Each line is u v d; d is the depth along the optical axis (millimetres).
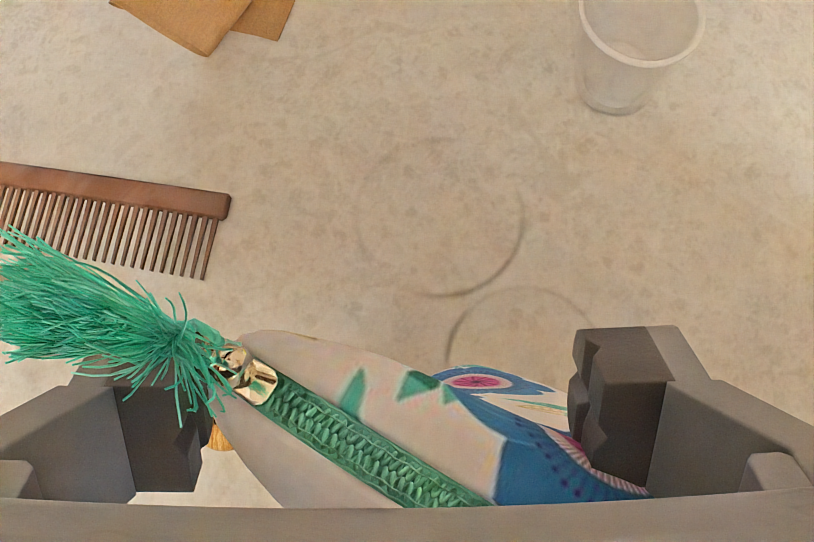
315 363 100
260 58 351
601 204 326
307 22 355
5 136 347
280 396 103
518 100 340
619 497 102
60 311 84
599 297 316
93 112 348
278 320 319
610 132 335
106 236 332
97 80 352
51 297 81
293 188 334
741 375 305
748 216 323
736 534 61
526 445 102
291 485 97
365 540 62
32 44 359
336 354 102
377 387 99
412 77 345
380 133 339
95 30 359
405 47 349
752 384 304
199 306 322
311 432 99
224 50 353
